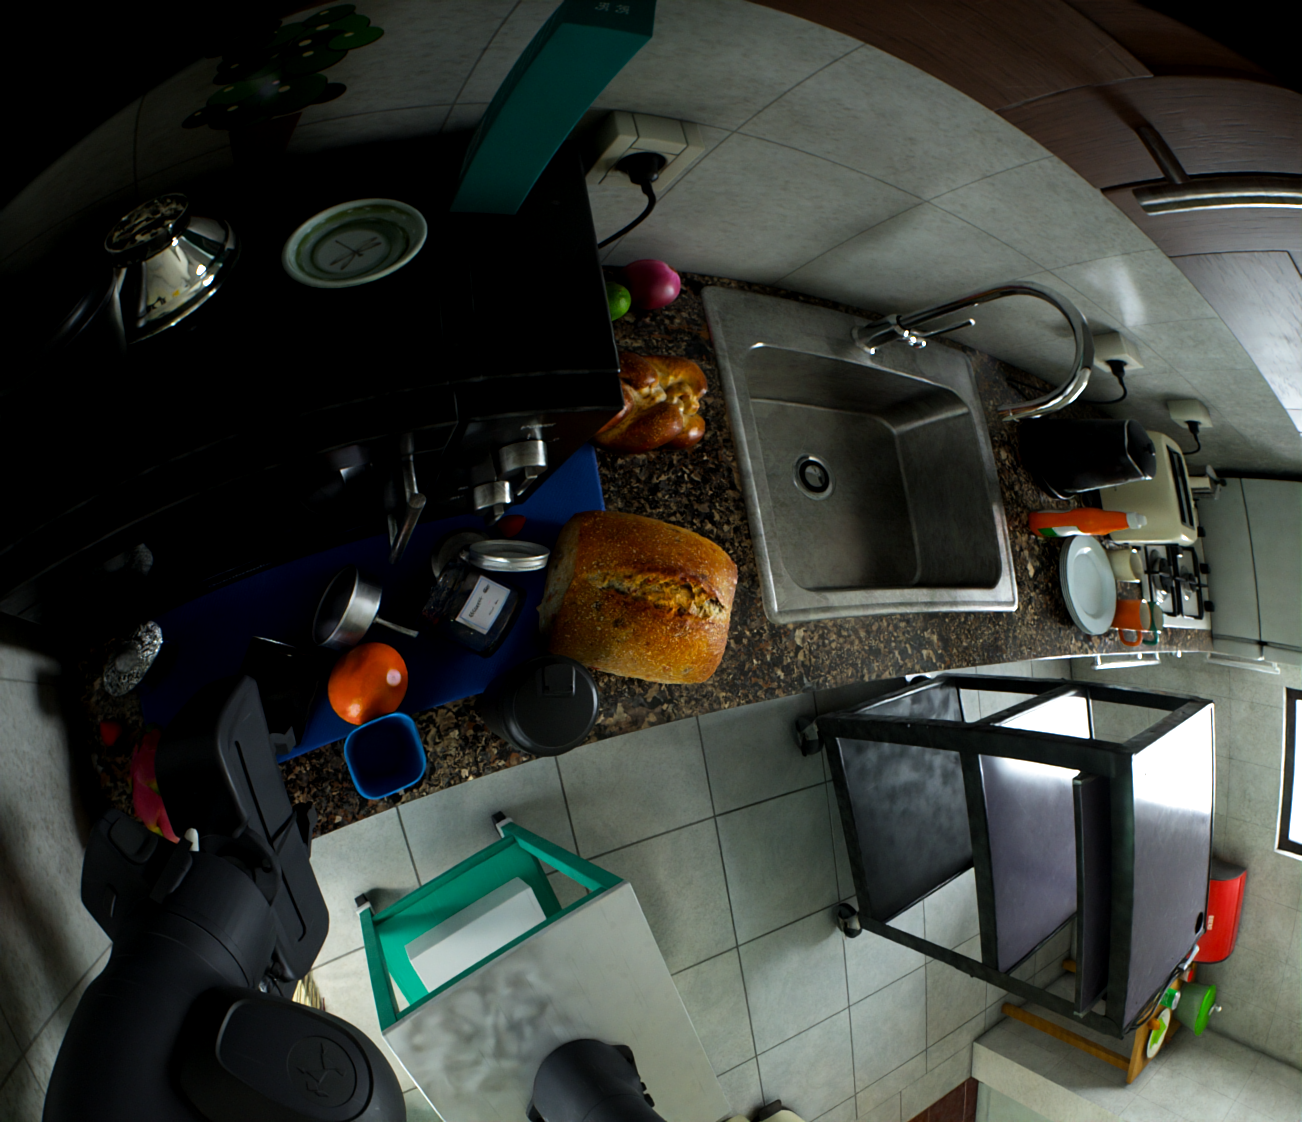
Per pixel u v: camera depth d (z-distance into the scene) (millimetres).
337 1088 240
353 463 282
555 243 239
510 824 1423
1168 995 2123
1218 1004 2470
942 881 2133
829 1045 2365
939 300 563
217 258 112
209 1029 210
